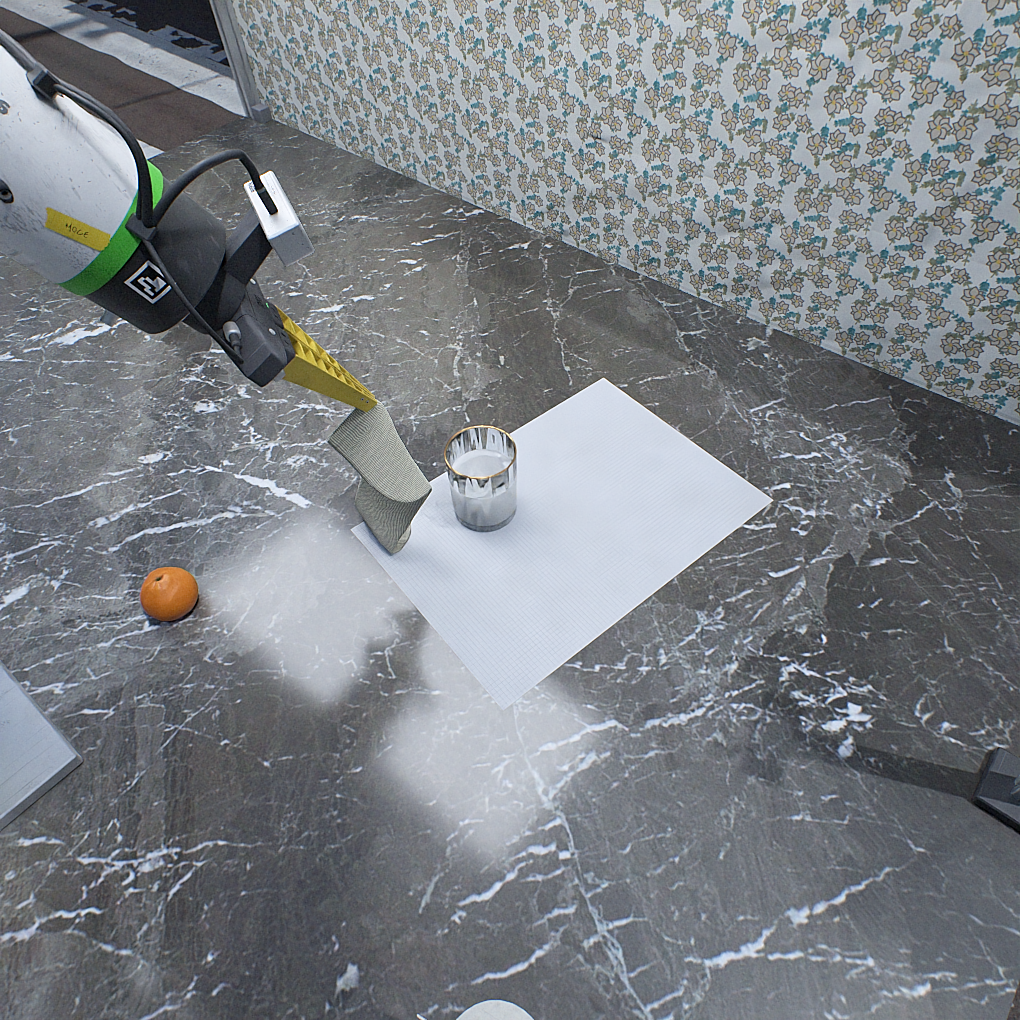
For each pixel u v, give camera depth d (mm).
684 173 1019
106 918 617
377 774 682
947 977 572
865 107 826
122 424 995
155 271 482
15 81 412
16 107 409
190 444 967
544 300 1143
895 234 888
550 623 776
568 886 617
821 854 627
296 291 1180
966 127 778
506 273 1193
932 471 893
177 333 1120
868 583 795
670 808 654
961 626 759
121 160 458
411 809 661
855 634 757
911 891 608
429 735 704
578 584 806
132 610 806
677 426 957
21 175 417
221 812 666
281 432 976
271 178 549
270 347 538
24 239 442
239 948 599
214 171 1443
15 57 425
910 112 802
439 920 605
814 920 597
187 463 945
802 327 1047
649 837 639
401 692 733
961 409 957
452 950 592
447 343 1084
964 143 788
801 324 1045
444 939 597
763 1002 564
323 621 788
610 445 939
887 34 773
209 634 783
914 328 943
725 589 796
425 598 802
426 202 1345
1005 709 703
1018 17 702
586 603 791
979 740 685
